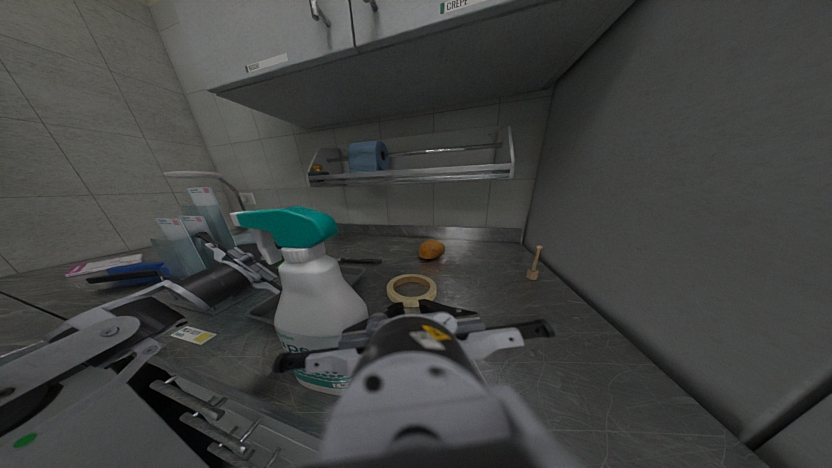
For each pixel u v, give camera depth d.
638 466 0.137
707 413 0.166
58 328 0.140
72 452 0.323
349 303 0.174
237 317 0.316
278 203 0.930
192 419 0.326
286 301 0.166
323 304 0.159
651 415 0.166
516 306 0.318
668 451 0.144
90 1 0.624
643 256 0.242
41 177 0.562
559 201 0.440
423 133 0.625
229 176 0.958
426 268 0.476
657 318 0.223
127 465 0.380
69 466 0.321
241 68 0.399
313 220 0.138
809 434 0.128
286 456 0.379
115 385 0.141
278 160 0.834
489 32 0.302
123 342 0.151
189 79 0.810
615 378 0.198
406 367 0.057
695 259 0.191
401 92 0.485
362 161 0.562
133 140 0.719
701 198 0.188
